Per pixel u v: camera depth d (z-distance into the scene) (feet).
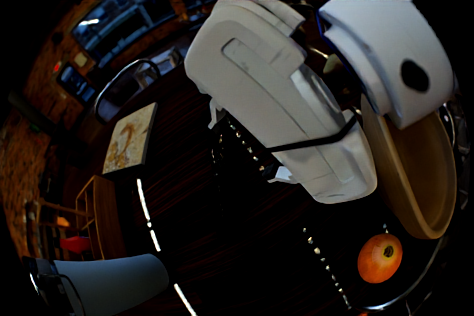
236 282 0.563
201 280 0.594
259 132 0.367
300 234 0.598
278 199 0.689
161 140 1.017
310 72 0.265
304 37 1.216
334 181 0.344
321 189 0.392
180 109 1.102
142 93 1.436
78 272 0.166
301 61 0.198
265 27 0.179
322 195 0.407
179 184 0.839
